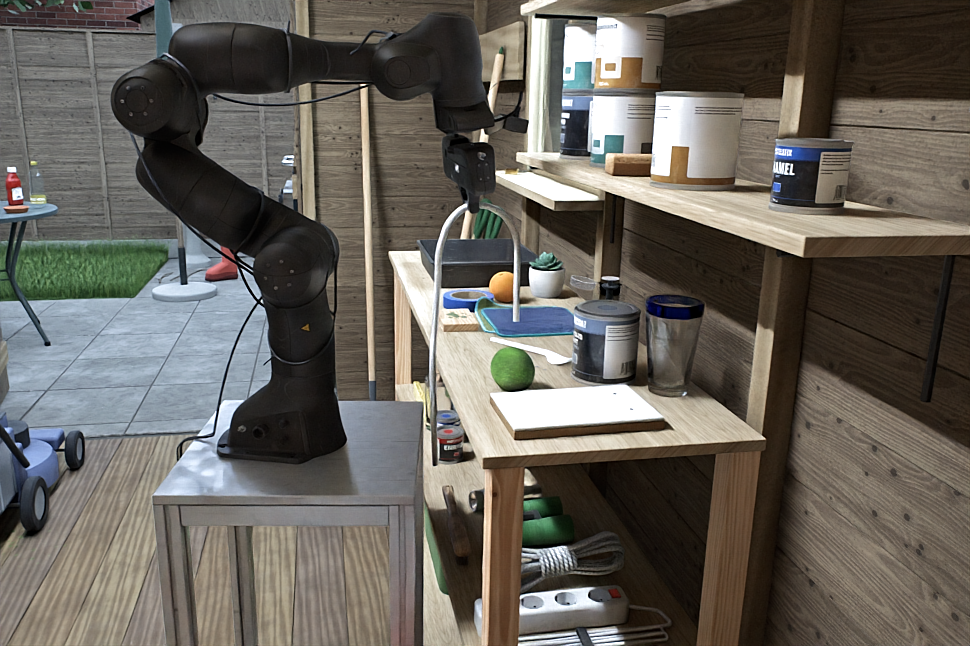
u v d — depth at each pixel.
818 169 0.802
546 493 1.819
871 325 0.973
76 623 2.135
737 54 1.262
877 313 0.962
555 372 1.384
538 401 1.199
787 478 1.162
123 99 1.224
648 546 1.681
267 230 1.378
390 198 3.232
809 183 0.808
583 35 1.428
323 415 1.410
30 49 6.277
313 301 1.323
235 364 4.204
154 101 1.227
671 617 1.391
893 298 0.934
